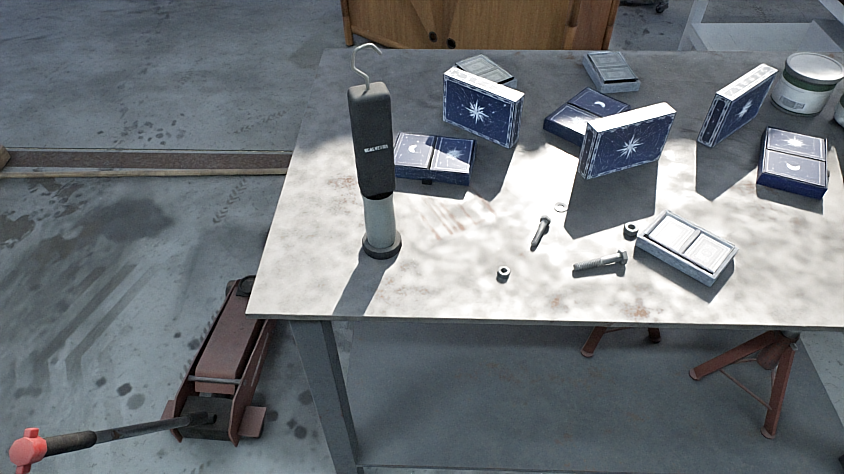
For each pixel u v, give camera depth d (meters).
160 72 2.808
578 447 1.291
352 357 1.458
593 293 0.807
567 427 1.324
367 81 0.665
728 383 1.394
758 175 0.958
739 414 1.340
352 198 0.948
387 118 0.691
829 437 1.299
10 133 2.483
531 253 0.860
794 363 1.429
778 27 2.562
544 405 1.361
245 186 2.228
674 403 1.361
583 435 1.310
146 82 2.748
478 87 0.987
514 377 1.413
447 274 0.834
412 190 0.959
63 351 1.729
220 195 2.195
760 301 0.794
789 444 1.290
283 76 2.768
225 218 2.109
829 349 1.699
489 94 0.981
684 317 0.778
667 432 1.312
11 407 1.607
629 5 3.228
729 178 0.969
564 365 1.434
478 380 1.409
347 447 1.201
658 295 0.804
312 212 0.926
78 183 2.253
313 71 2.795
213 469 1.481
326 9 3.244
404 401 1.373
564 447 1.292
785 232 0.882
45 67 2.854
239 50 2.943
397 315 0.786
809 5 3.199
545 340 1.484
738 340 1.477
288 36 3.037
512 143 1.026
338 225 0.905
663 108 0.937
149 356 1.714
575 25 2.105
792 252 0.854
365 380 1.413
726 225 0.894
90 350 1.731
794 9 3.168
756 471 1.250
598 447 1.291
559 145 1.036
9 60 2.905
